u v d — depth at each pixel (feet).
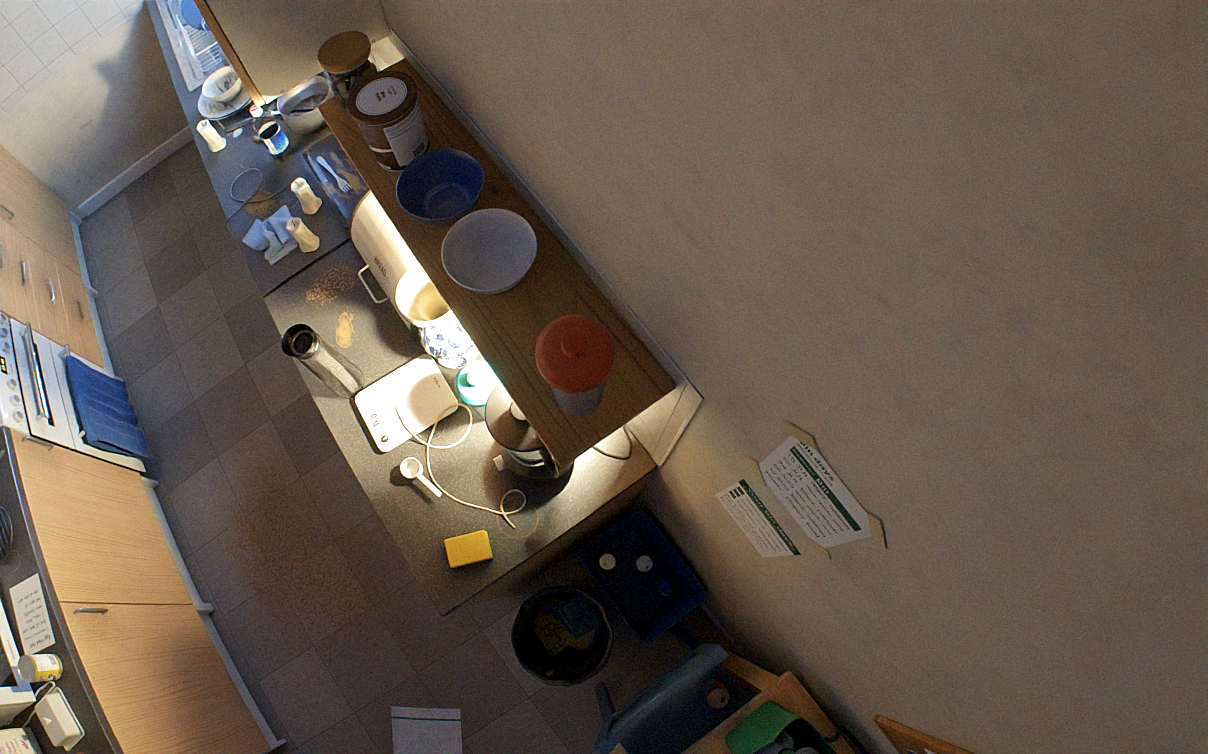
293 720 6.397
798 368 1.866
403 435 4.567
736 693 5.310
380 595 6.979
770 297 1.767
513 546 4.357
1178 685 0.931
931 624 1.990
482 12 2.263
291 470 7.482
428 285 4.165
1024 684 1.580
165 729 4.454
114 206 8.983
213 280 8.435
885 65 0.925
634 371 3.051
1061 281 0.854
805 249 1.476
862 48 0.944
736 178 1.550
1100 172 0.685
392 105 3.034
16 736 3.363
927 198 1.030
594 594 7.033
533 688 6.644
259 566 7.042
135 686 4.465
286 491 7.384
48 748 3.561
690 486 4.059
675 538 5.900
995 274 0.982
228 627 6.755
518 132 2.809
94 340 7.455
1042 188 0.794
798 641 3.974
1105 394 0.874
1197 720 0.892
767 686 4.580
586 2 1.600
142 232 8.771
